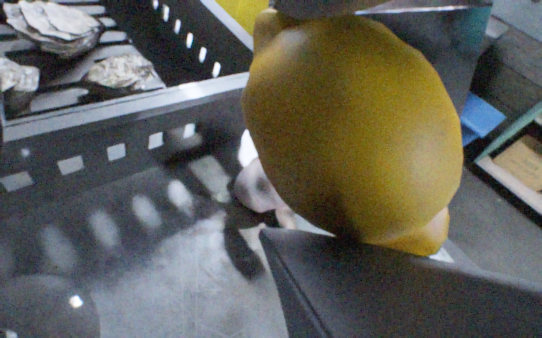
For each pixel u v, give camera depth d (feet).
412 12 3.043
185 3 0.859
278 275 0.190
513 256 4.796
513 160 5.490
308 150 0.205
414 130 0.191
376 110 0.190
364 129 0.190
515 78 6.160
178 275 0.572
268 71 0.222
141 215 0.628
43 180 0.534
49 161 0.452
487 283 0.172
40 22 0.748
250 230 0.670
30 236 0.548
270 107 0.218
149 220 0.625
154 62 0.932
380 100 0.190
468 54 3.043
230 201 0.705
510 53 6.073
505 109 6.476
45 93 0.764
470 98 6.372
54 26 0.769
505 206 5.536
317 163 0.206
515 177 5.572
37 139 0.419
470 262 0.777
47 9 0.792
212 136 0.750
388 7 3.227
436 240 0.235
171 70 0.929
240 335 0.536
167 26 0.975
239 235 0.655
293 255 0.198
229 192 0.720
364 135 0.190
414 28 3.130
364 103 0.191
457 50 3.068
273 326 0.559
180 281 0.566
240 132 0.819
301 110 0.203
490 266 4.542
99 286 0.527
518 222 5.348
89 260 0.549
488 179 5.737
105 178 0.634
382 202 0.203
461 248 4.618
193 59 0.912
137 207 0.636
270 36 0.244
